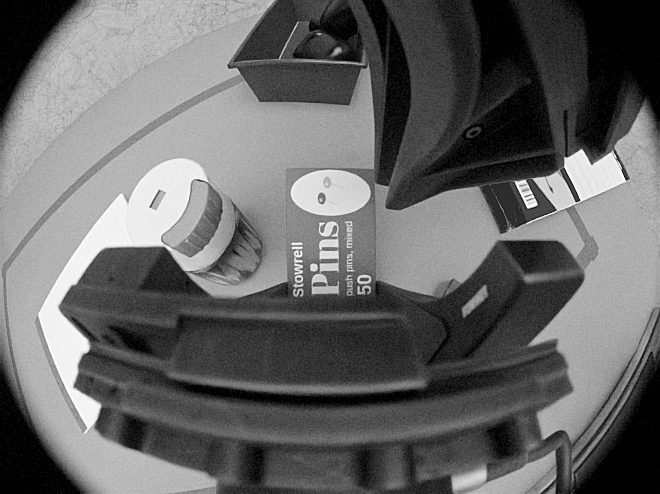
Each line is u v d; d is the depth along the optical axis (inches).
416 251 8.62
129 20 9.04
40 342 7.49
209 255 5.46
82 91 10.78
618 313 7.37
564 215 8.93
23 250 9.08
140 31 10.29
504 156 2.59
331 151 9.84
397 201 4.32
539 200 7.29
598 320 7.42
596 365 6.80
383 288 4.94
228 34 13.20
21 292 8.27
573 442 5.79
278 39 11.27
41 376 6.91
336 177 5.57
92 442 6.22
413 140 2.55
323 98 10.25
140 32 10.35
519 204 7.27
